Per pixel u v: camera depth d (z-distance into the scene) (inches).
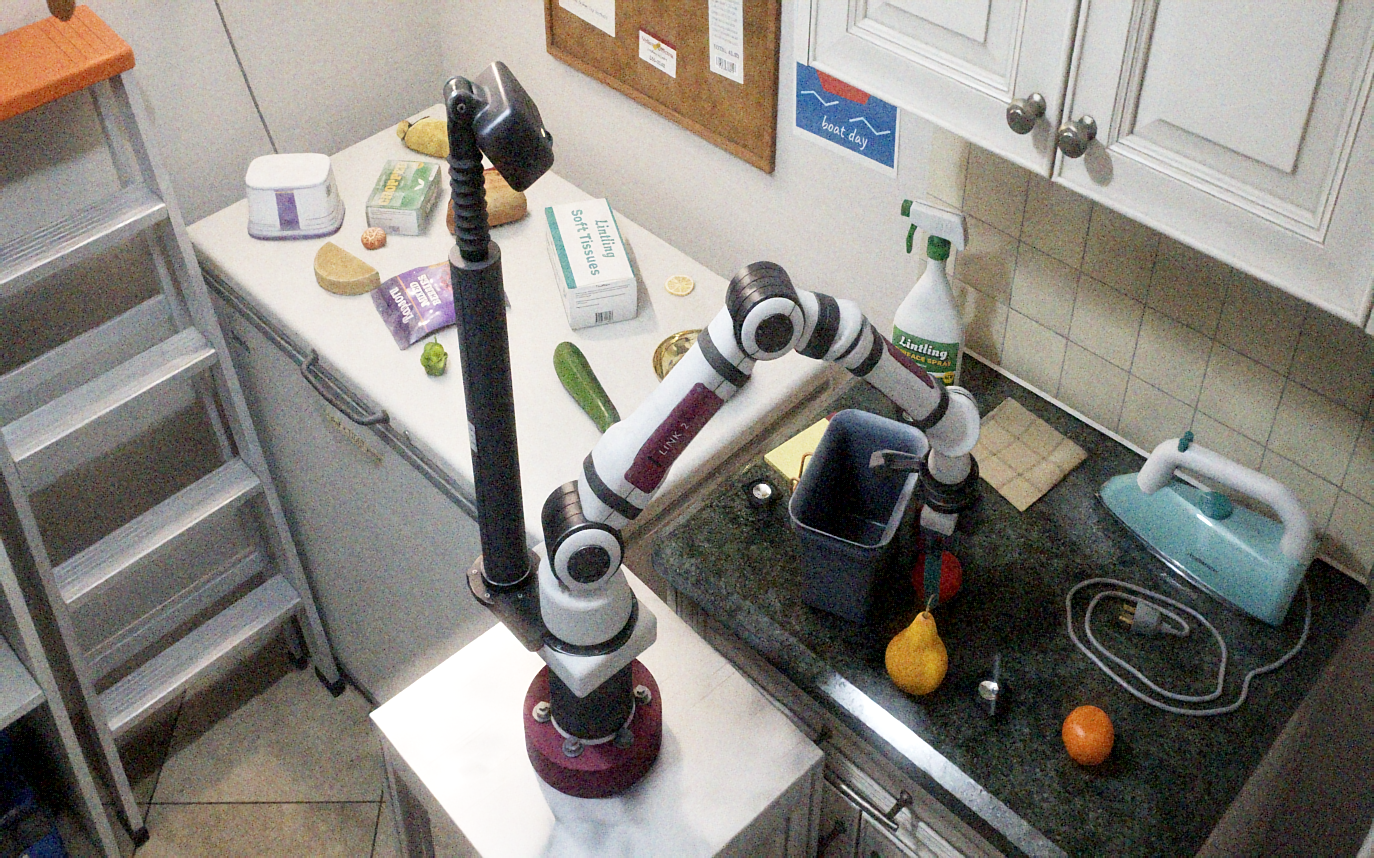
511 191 94.93
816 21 61.98
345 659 108.73
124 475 104.80
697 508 72.71
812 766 63.81
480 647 69.02
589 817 61.86
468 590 85.24
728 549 70.37
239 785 104.66
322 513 99.09
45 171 90.80
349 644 106.51
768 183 89.20
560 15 97.63
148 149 87.96
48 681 88.75
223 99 98.49
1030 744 61.56
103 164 93.64
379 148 104.30
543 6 99.26
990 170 75.08
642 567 78.96
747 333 52.59
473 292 52.25
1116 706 63.04
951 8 56.28
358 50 105.46
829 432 68.29
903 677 62.26
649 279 91.77
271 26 99.06
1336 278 48.89
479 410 55.48
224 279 94.23
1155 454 68.47
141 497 106.76
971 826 60.24
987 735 61.93
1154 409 73.43
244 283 92.13
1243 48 47.90
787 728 65.31
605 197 103.09
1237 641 65.77
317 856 100.20
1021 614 67.08
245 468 100.64
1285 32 46.60
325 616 108.09
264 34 98.89
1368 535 67.06
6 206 89.77
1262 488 65.07
